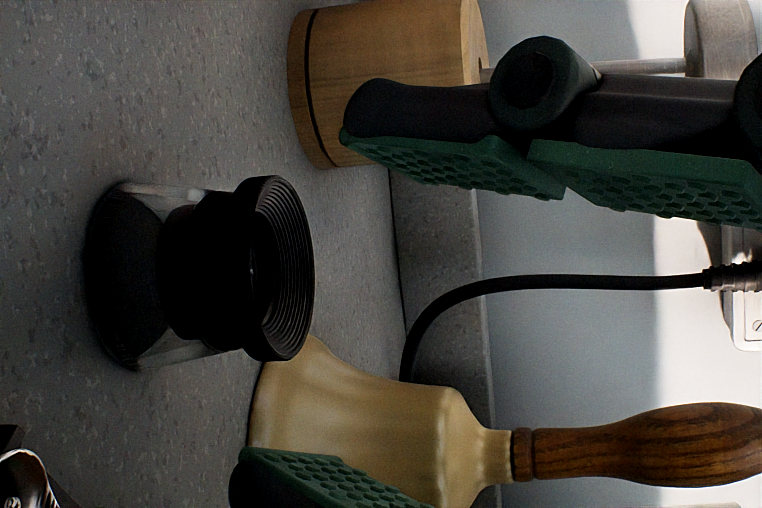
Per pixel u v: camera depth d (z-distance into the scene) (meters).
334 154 0.307
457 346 0.434
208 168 0.230
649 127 0.116
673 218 0.427
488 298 0.456
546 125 0.127
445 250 0.426
